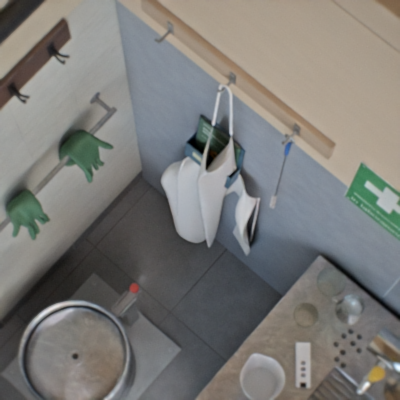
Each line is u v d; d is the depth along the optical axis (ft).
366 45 6.372
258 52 7.684
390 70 6.405
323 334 10.266
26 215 10.035
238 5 7.275
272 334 10.266
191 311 13.479
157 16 8.439
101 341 12.312
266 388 10.112
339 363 10.187
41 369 12.229
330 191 8.970
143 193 13.920
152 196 13.908
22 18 7.500
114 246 13.718
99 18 9.093
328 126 7.841
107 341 12.318
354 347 10.230
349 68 6.796
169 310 13.483
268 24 7.164
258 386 10.117
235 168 10.110
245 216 10.357
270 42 7.382
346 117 7.463
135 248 13.711
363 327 10.285
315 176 8.943
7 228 10.918
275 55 7.501
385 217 8.468
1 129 9.013
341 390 10.030
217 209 11.015
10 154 9.575
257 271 13.468
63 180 11.336
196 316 13.461
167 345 13.325
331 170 8.543
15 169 9.938
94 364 12.226
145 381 13.198
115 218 13.824
